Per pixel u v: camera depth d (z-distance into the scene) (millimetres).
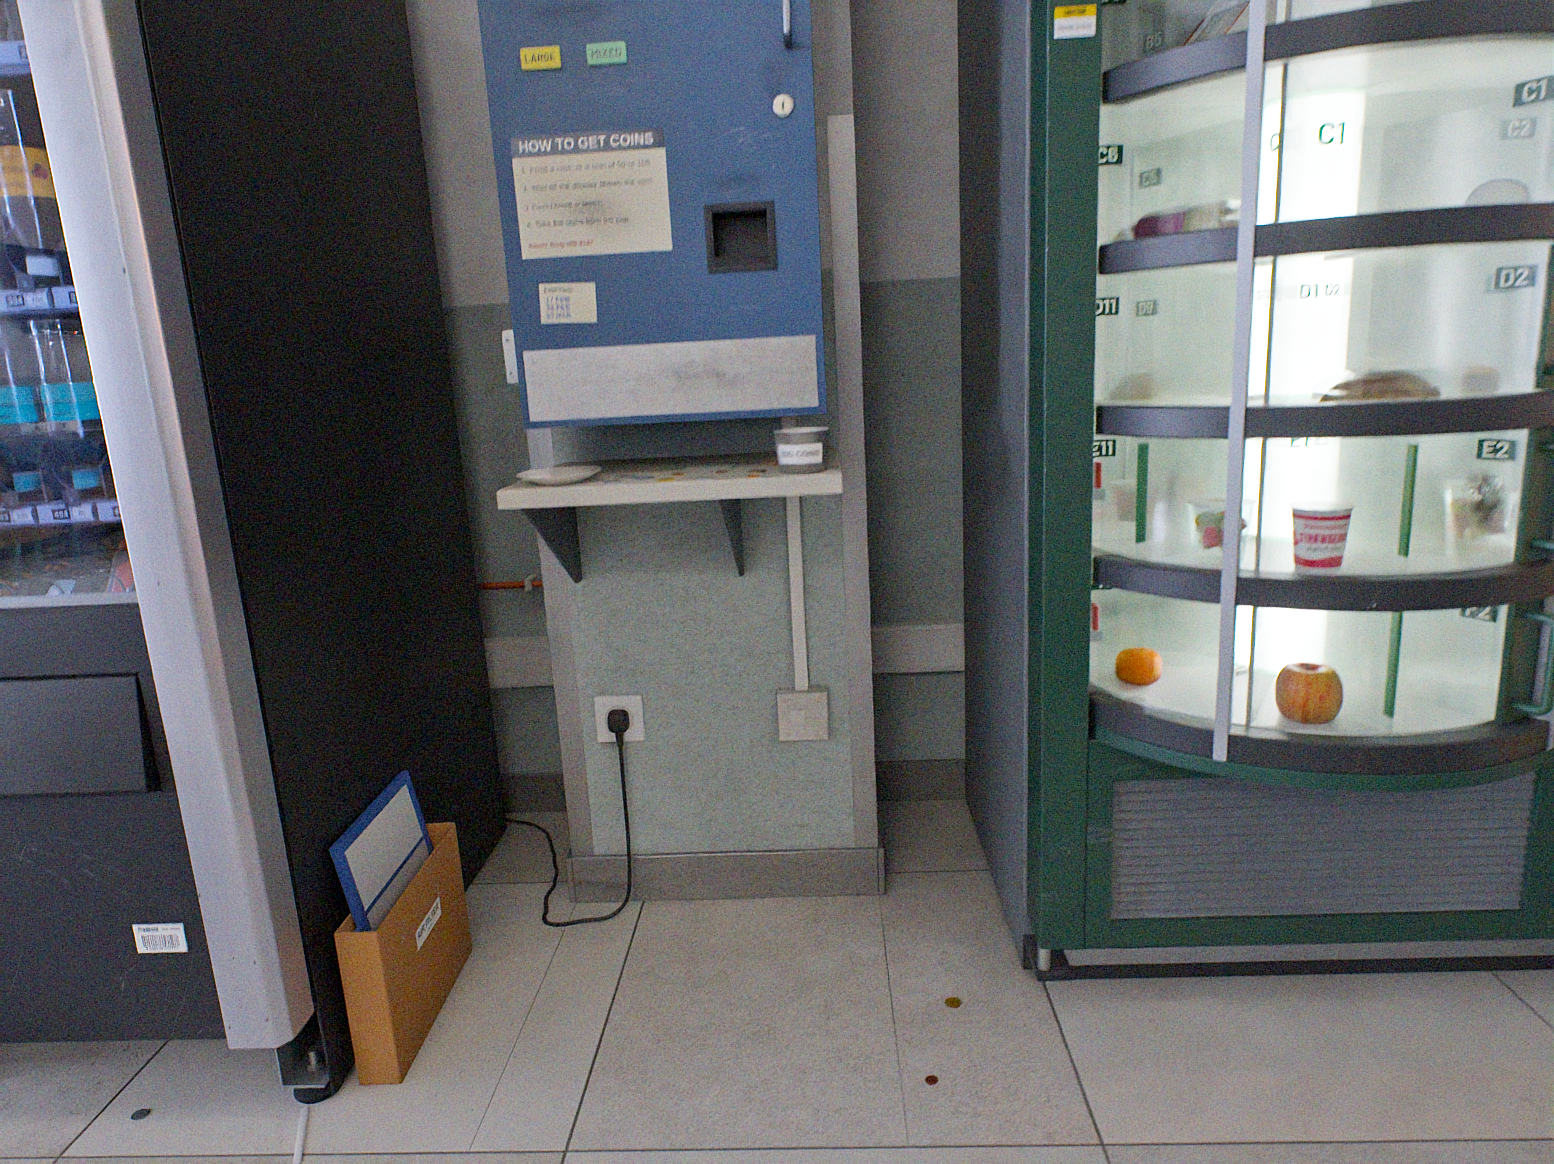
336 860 1352
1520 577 1083
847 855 1771
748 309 1326
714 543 1665
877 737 2134
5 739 1154
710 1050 1410
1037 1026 1422
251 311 1232
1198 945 1378
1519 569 1091
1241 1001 1451
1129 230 1376
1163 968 1503
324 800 1358
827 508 1644
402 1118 1314
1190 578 1165
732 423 1619
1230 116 1342
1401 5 955
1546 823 1316
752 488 1280
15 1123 1343
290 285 1327
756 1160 1213
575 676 1728
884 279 1921
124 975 1232
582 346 1346
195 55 1140
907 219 1895
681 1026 1464
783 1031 1441
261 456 1240
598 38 1259
